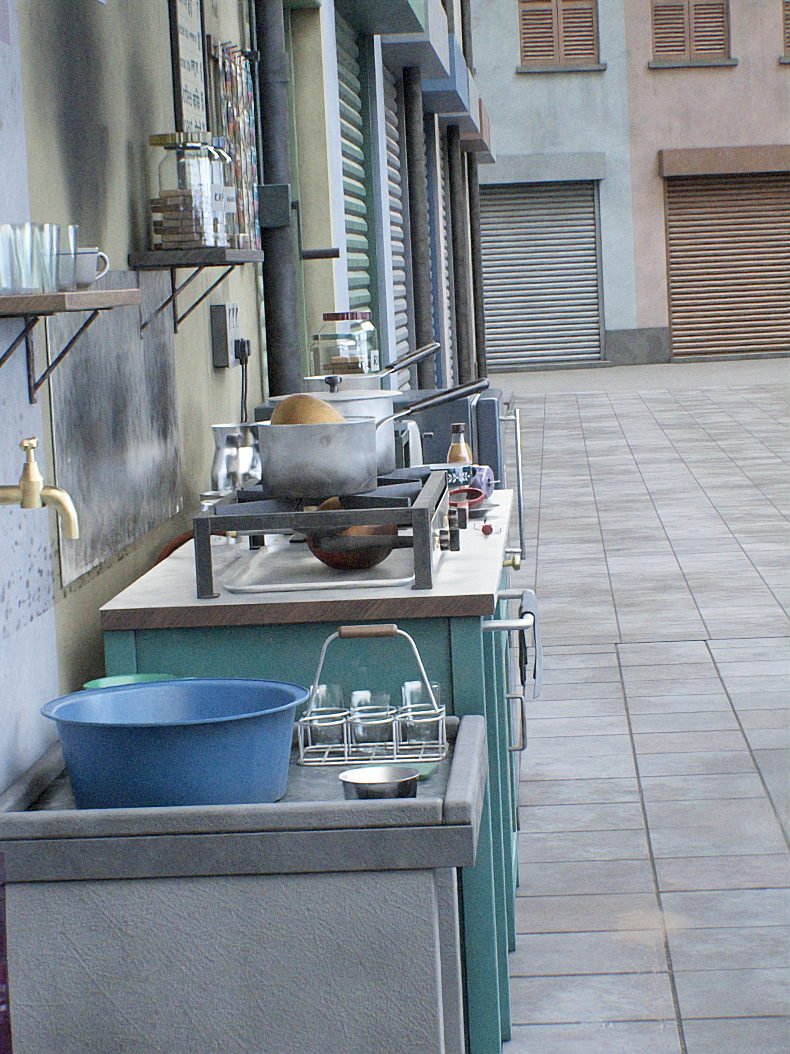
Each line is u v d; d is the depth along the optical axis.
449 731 3.641
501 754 4.841
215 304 5.569
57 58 3.875
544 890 5.346
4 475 3.384
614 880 5.404
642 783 6.395
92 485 3.991
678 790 6.290
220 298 5.657
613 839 5.789
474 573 3.907
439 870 3.621
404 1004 3.110
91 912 3.122
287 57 6.313
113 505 4.171
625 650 8.601
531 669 8.294
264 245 6.343
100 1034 3.137
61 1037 3.140
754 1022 4.353
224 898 3.111
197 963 3.121
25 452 3.523
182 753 3.159
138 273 4.512
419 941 3.101
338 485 3.827
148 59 4.769
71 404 3.847
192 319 5.205
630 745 6.914
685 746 6.849
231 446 4.710
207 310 5.436
